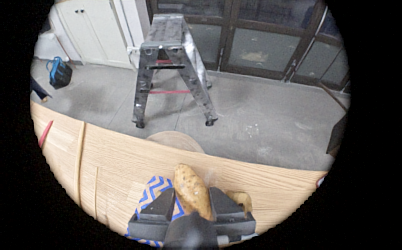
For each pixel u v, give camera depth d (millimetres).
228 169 279
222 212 150
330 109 1288
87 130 339
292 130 1162
